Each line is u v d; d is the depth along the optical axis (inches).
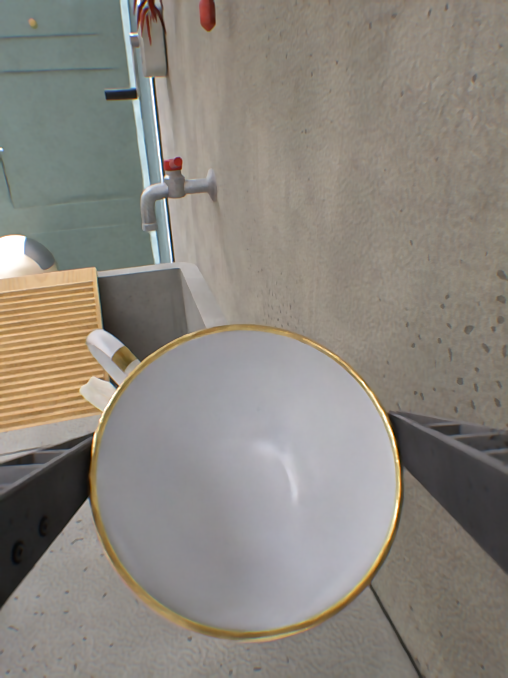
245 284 23.03
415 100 7.87
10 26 70.68
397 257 9.26
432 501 9.38
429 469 4.39
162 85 44.81
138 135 83.26
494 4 5.90
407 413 5.54
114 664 11.24
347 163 10.66
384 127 8.94
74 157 82.42
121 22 74.13
